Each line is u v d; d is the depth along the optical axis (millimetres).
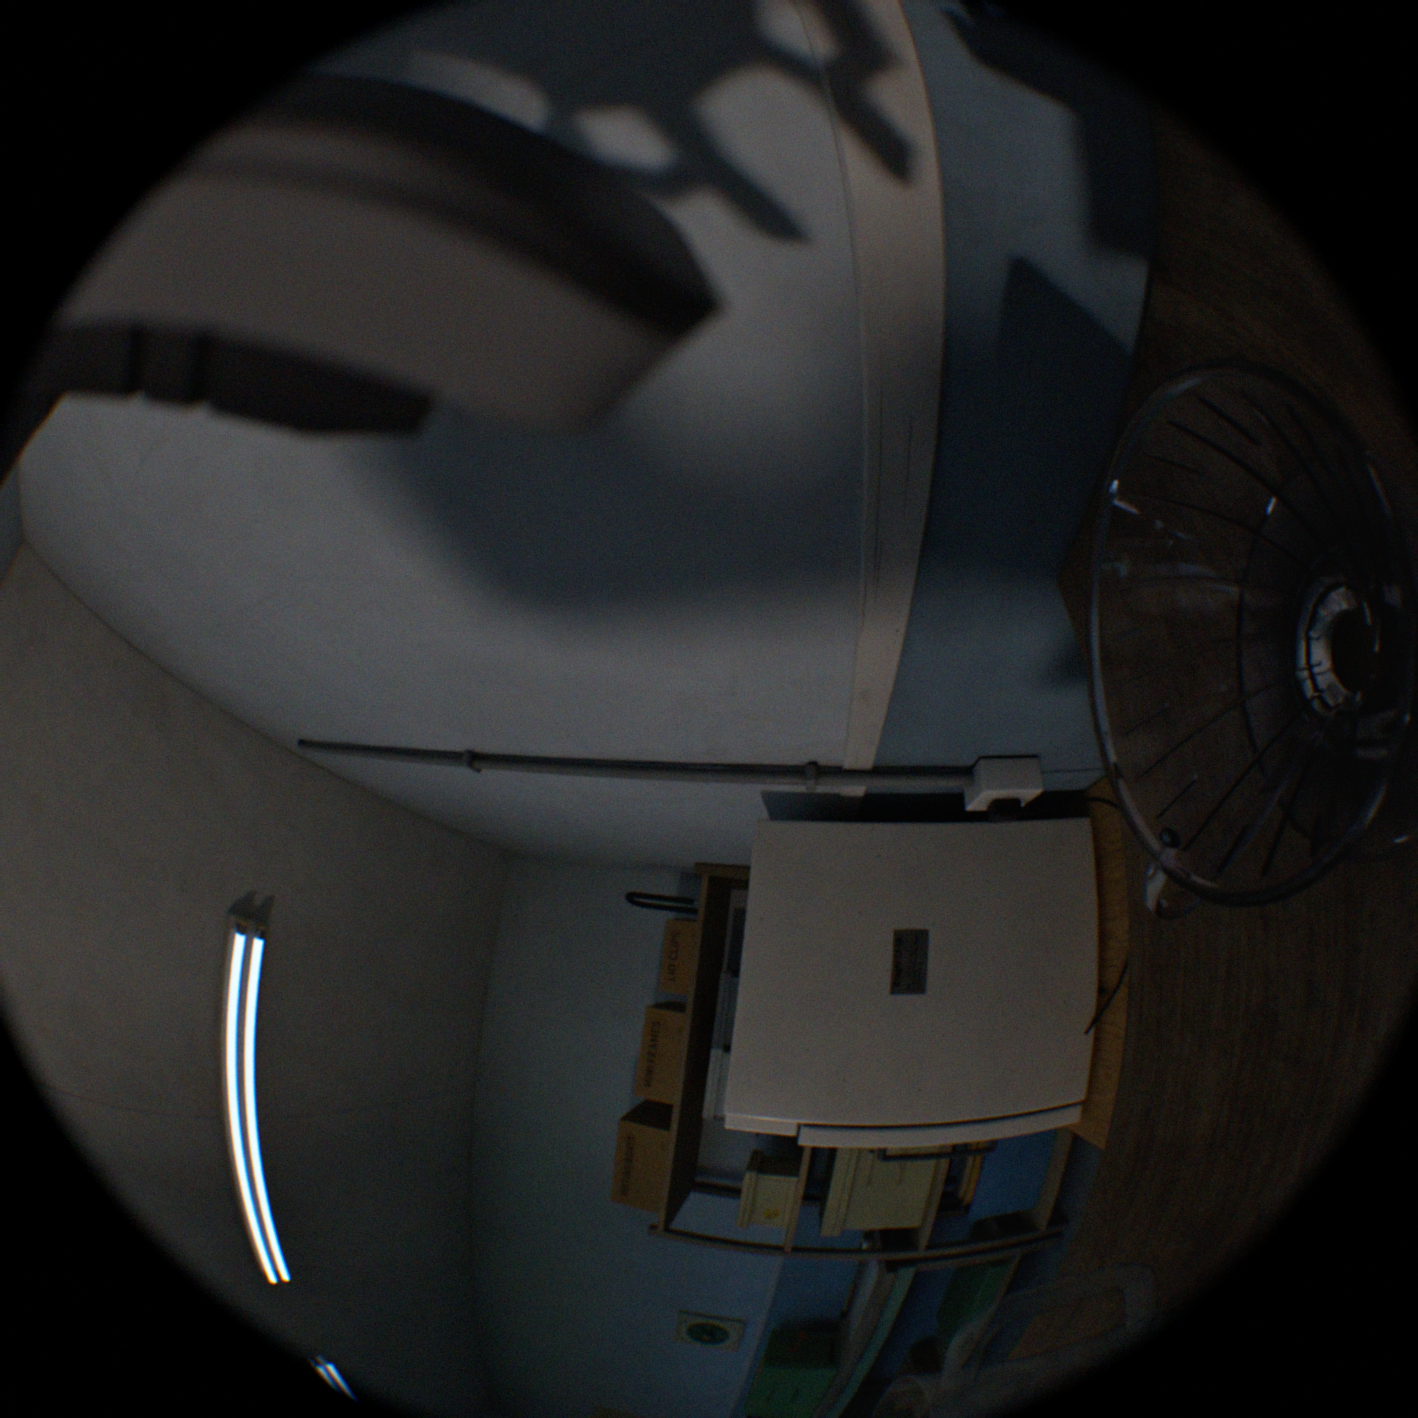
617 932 1866
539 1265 1056
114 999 296
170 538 259
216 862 752
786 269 132
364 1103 1003
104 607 375
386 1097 1110
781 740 545
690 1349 700
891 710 450
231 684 630
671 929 1506
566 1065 1613
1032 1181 755
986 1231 805
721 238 122
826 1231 837
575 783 818
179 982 529
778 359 172
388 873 1394
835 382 178
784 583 311
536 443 223
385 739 758
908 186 83
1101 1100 334
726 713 498
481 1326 727
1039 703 398
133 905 459
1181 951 110
